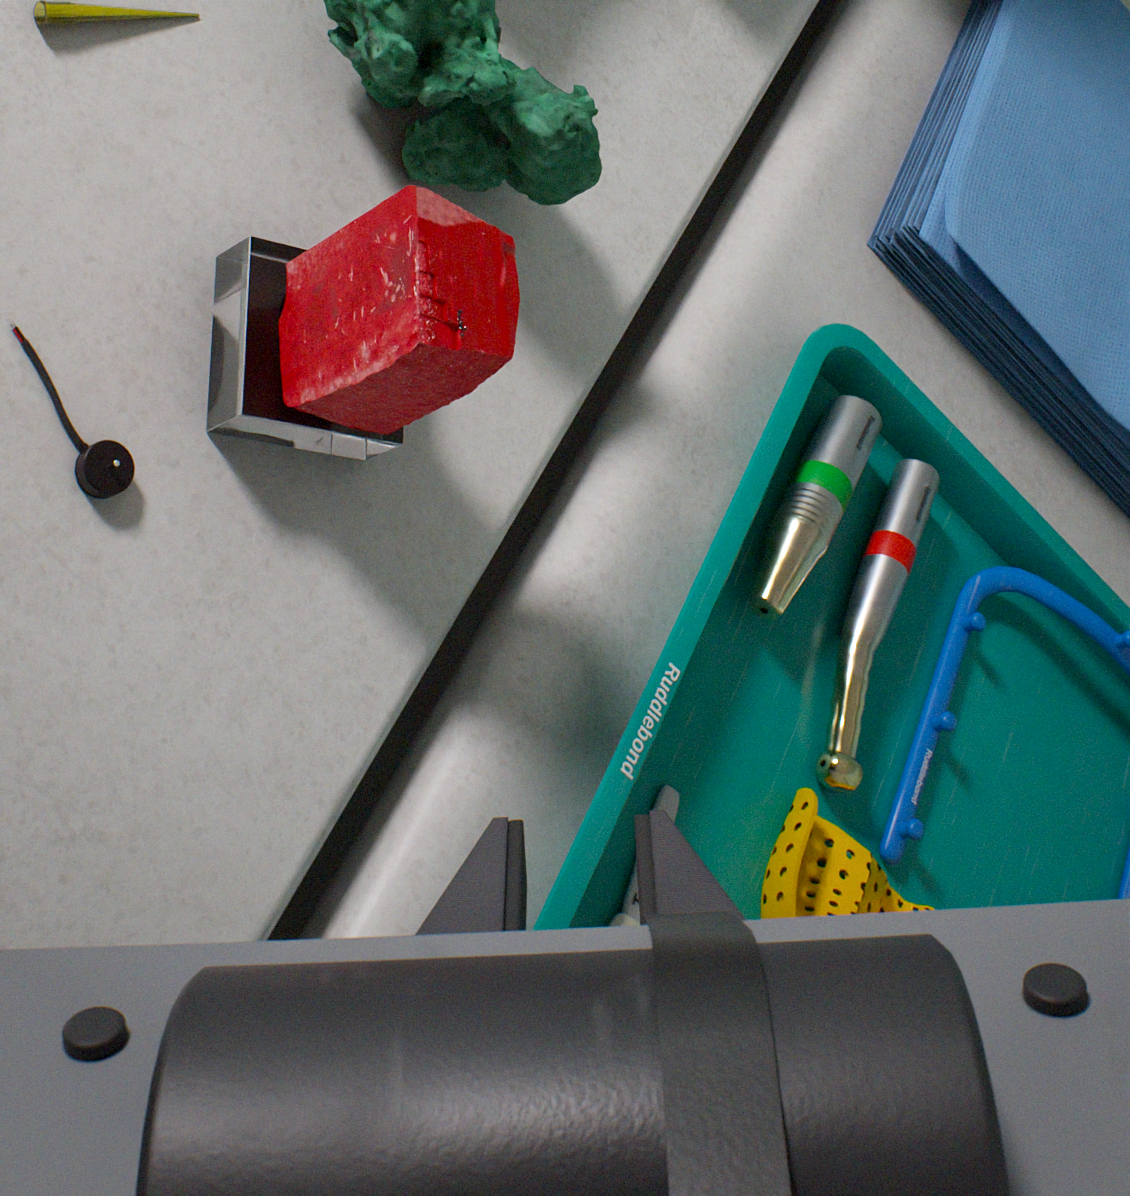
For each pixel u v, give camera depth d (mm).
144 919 452
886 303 703
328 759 498
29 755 448
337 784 497
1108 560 735
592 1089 146
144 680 473
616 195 634
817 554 606
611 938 193
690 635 561
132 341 503
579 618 565
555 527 586
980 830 636
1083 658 700
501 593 575
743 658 595
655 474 603
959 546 677
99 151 516
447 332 484
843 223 702
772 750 590
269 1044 151
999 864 636
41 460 476
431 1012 154
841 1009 152
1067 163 765
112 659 470
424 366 485
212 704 482
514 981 158
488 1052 149
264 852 477
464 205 591
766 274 667
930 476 654
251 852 475
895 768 620
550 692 549
